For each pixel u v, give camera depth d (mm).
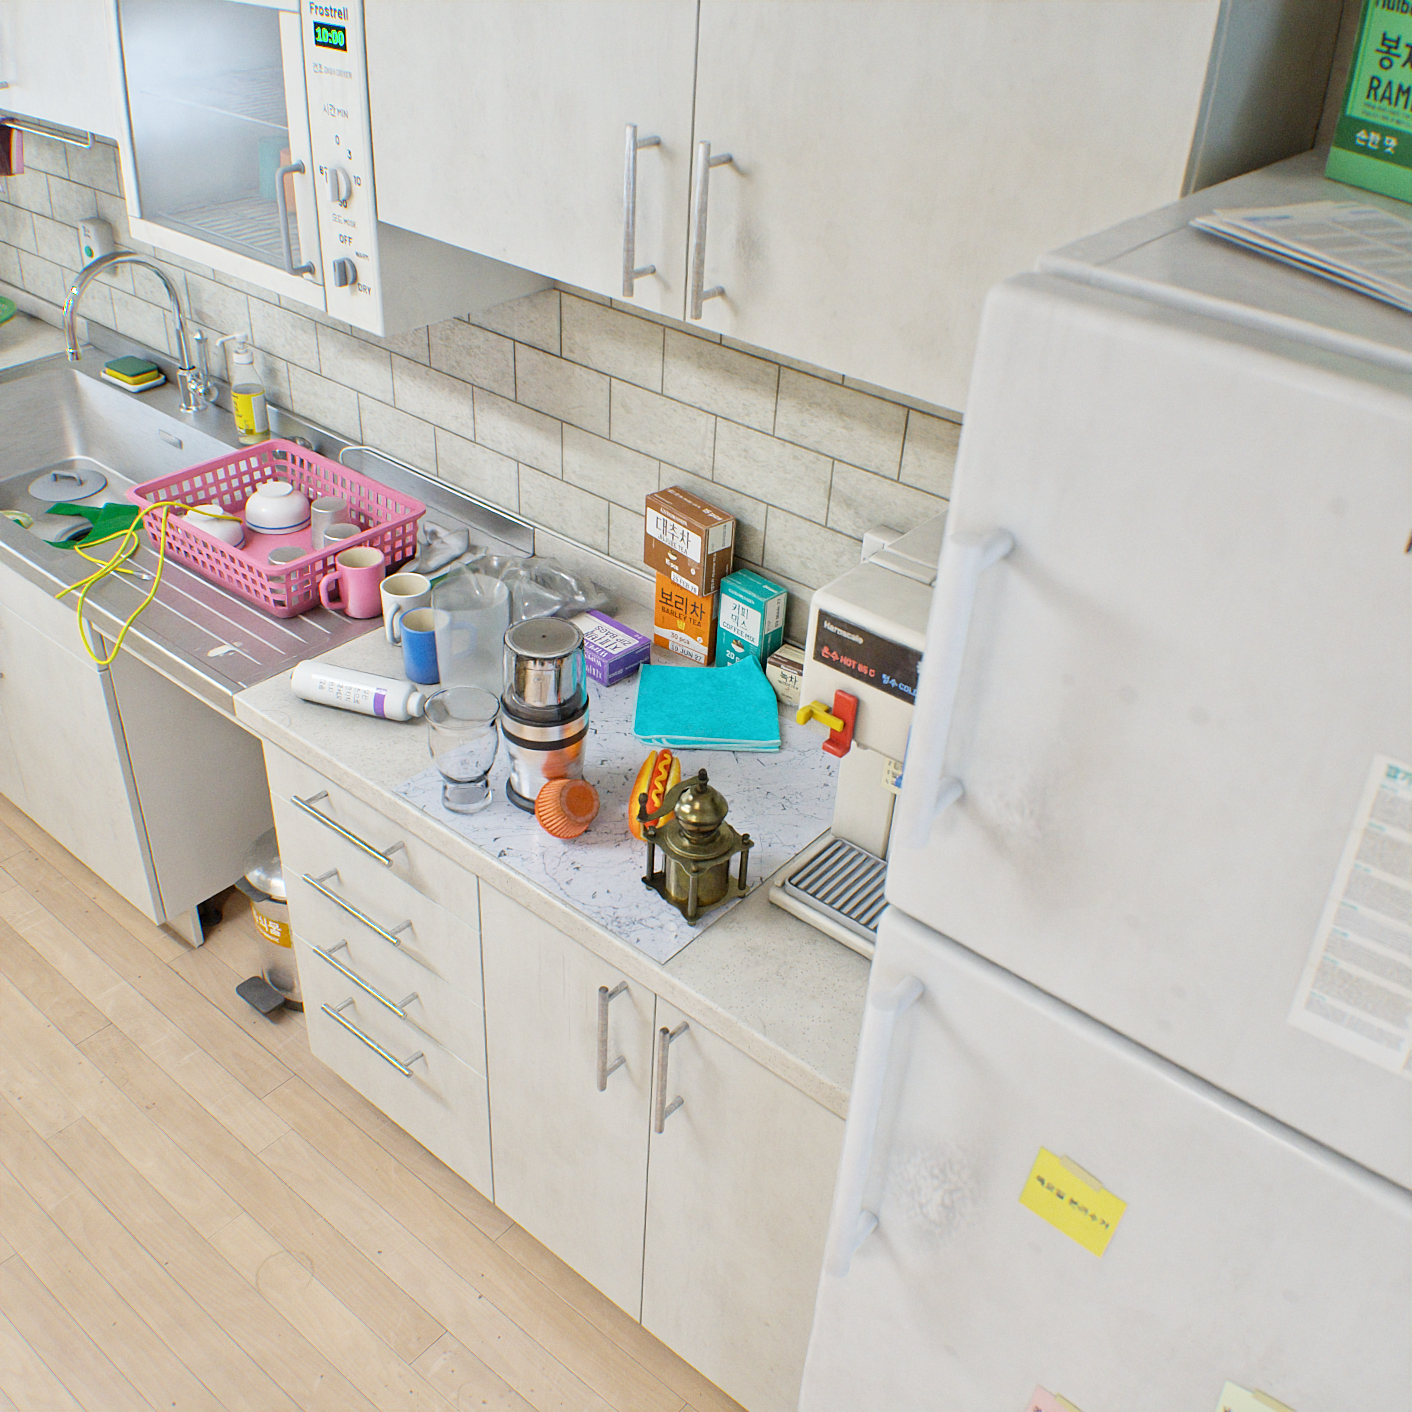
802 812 1732
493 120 1510
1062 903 956
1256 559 765
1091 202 1123
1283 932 852
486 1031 1892
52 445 2886
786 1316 1682
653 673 1965
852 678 1387
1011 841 963
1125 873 911
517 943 1731
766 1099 1519
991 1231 1153
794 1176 1546
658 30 1323
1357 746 771
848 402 1745
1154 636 825
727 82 1298
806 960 1517
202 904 2751
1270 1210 949
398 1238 2155
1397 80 1005
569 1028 1734
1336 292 813
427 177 1614
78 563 2165
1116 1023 970
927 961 1068
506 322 2092
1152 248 866
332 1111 2350
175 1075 2394
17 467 2841
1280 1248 957
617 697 1926
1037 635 878
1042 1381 1193
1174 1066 967
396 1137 2313
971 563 820
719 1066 1552
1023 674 897
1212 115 1059
